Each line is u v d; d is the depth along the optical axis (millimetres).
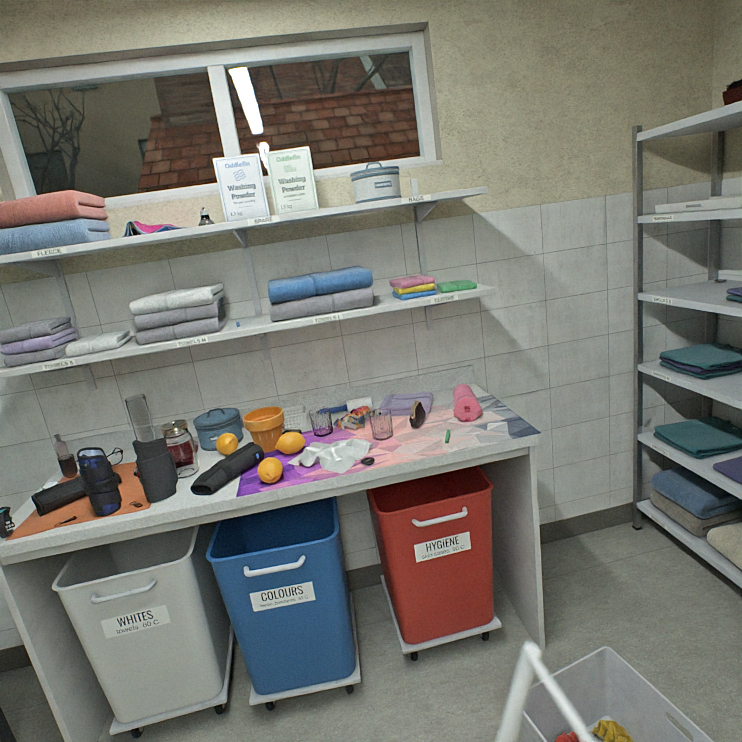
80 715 1634
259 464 1620
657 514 2226
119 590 1483
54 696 1518
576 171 1983
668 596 1963
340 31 1739
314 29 1704
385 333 2008
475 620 1791
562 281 2085
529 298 2078
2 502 1907
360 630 2030
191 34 1645
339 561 1565
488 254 2003
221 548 1637
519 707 405
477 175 1920
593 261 2088
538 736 1276
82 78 1689
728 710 1500
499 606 2047
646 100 1962
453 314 2038
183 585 1526
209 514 1468
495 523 2080
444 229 1948
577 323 2144
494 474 1983
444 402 1934
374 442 1661
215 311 1588
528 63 1852
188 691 1634
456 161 1894
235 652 2007
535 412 2213
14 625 2034
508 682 1705
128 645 1540
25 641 1454
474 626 1798
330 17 1704
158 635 1553
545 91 1887
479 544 1699
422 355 2057
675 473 2206
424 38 1838
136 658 1559
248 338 1920
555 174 1971
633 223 2026
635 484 2327
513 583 1978
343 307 1651
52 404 1852
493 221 1974
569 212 2019
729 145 1968
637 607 1934
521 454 1601
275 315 1620
